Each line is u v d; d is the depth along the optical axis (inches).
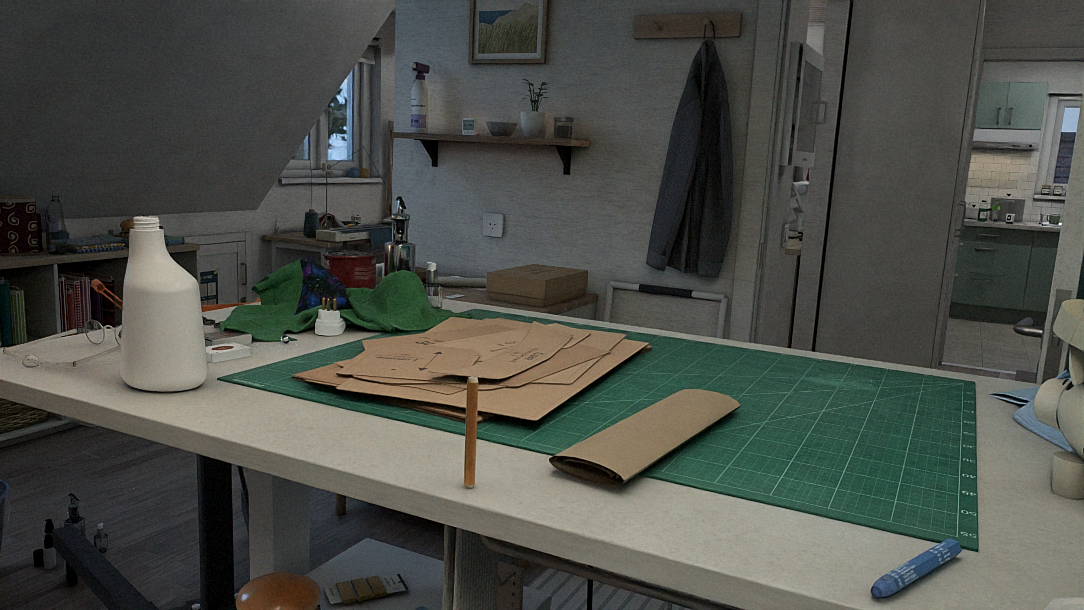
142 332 36.79
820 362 49.23
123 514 114.70
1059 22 205.33
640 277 109.19
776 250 121.64
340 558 54.01
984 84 296.33
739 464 31.91
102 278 150.89
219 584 82.00
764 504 28.56
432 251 123.47
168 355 37.02
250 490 50.86
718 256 100.69
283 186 204.48
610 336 50.74
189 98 152.93
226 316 54.39
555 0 109.17
